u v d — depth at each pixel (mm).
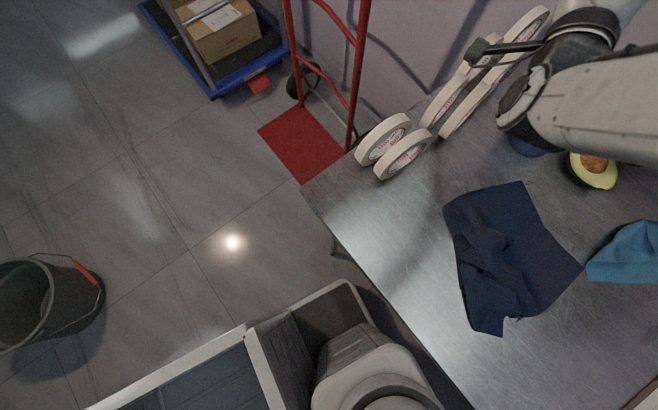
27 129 1413
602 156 217
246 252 1211
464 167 545
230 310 1138
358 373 514
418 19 845
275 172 1327
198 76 1321
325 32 1296
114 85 1494
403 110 1176
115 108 1448
